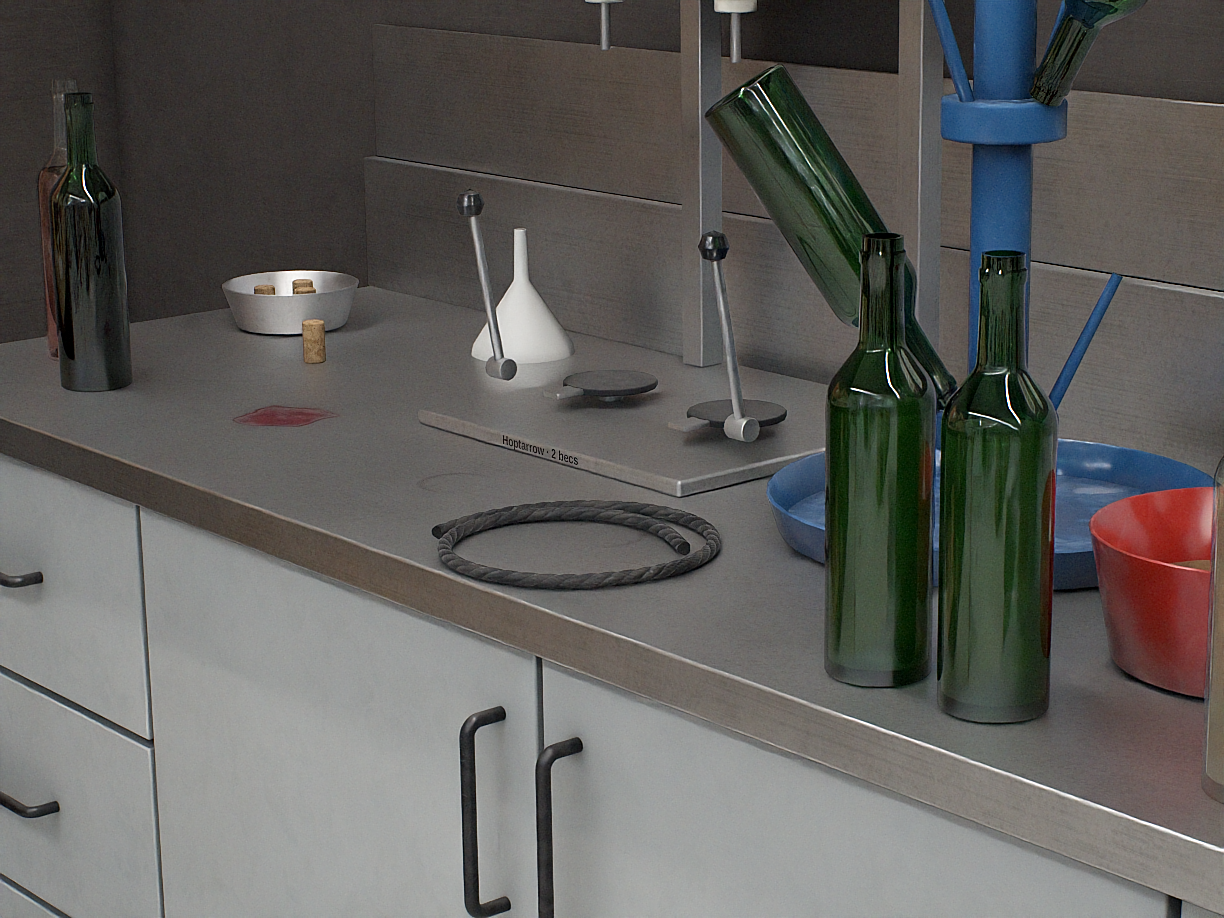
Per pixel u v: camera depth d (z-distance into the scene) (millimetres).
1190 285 2278
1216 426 2257
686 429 2334
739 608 1921
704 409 2391
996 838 1634
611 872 1951
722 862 1847
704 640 1849
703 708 1803
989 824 1608
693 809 1862
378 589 2093
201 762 2409
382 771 2172
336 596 2181
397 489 2267
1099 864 1544
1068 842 1560
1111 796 1551
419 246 3124
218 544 2317
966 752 1626
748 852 1823
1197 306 2251
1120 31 2299
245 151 3439
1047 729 1664
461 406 2506
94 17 3633
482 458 2370
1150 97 2284
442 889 2133
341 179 3277
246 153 3438
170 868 2492
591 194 2859
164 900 2513
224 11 3420
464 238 3052
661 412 2469
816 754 1721
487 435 2420
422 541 2107
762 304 2676
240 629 2313
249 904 2386
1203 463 2275
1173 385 2286
